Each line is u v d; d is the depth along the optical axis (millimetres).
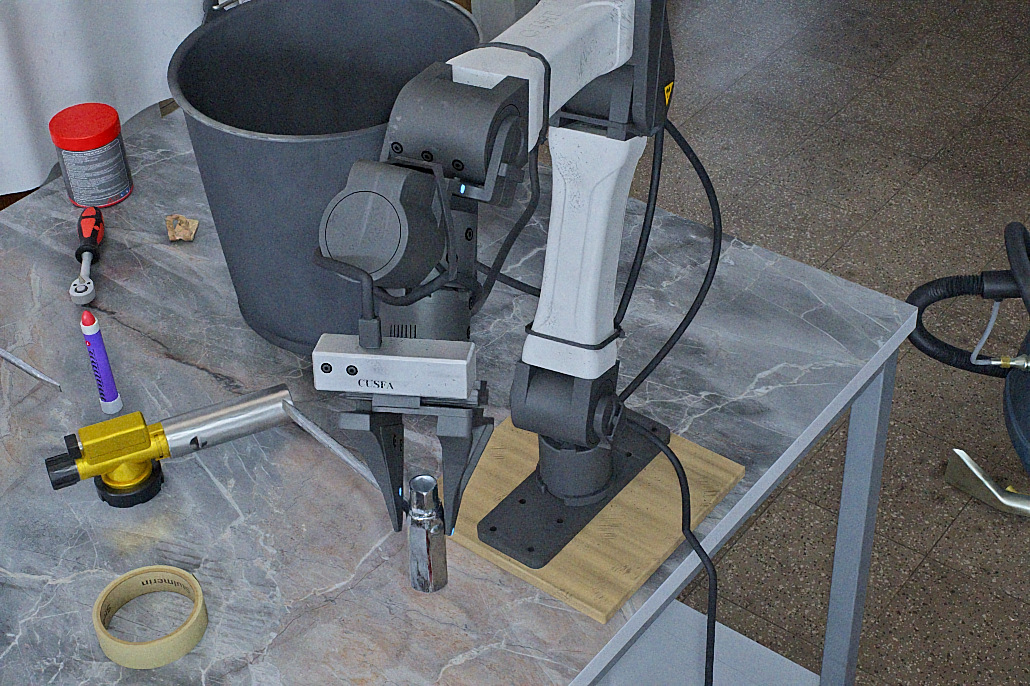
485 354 1549
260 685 1244
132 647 1248
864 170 3249
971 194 3164
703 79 3566
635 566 1306
